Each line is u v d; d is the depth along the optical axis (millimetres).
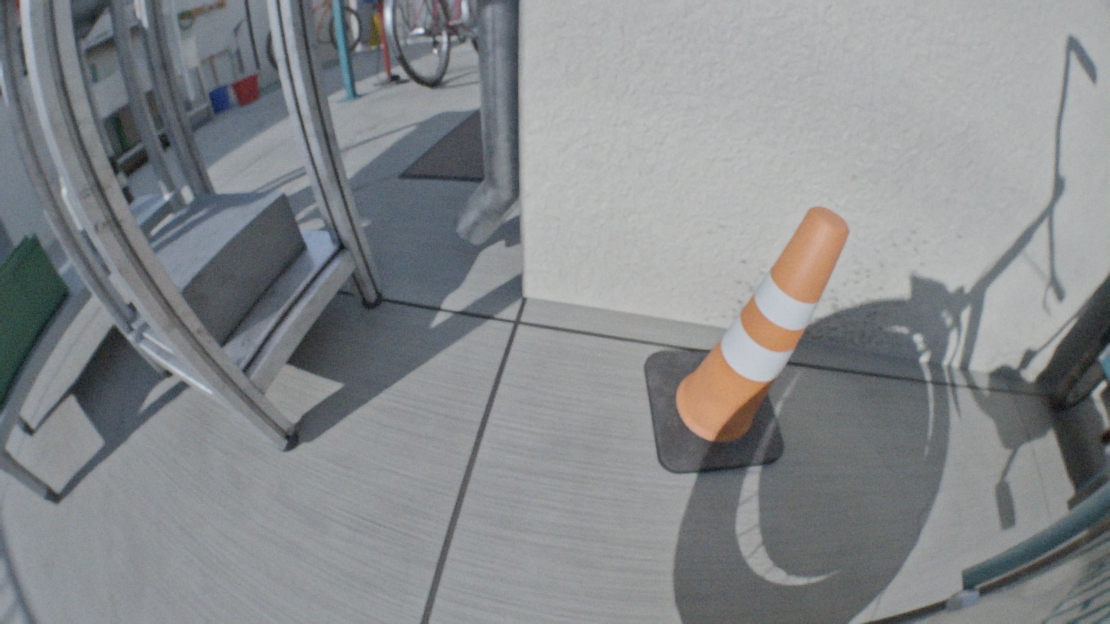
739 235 478
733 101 350
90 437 314
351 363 529
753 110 351
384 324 587
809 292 289
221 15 1958
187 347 242
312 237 509
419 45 3923
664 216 483
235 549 300
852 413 486
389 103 1598
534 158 455
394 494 398
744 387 383
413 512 385
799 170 387
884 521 350
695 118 377
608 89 373
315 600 286
